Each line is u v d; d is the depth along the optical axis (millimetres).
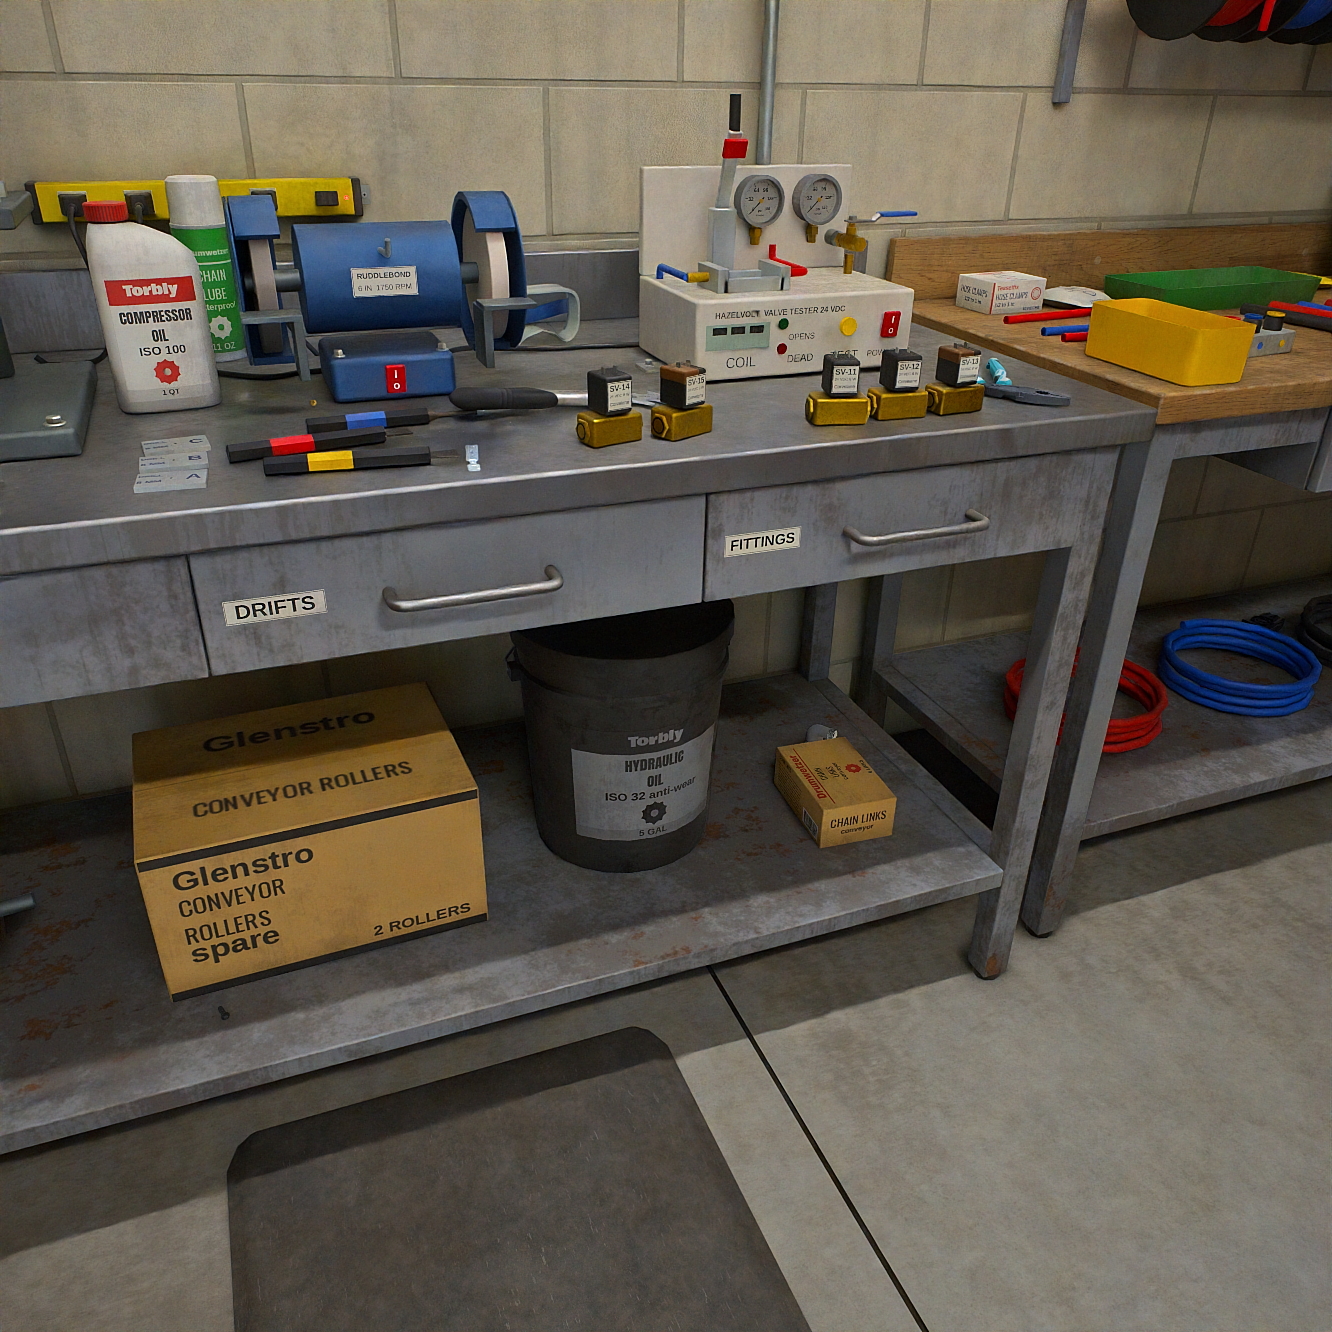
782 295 1340
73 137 1379
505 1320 1232
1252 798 2175
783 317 1348
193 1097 1264
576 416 1223
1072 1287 1290
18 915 1498
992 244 1883
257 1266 1283
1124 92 1878
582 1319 1235
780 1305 1254
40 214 1372
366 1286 1265
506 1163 1408
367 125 1490
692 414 1146
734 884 1579
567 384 1346
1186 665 2045
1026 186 1891
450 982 1401
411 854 1402
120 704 1726
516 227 1233
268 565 1007
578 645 1427
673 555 1157
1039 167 1883
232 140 1442
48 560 924
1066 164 1899
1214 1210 1381
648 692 1436
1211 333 1352
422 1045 1594
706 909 1531
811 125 1709
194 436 1118
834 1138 1466
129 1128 1462
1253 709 1999
